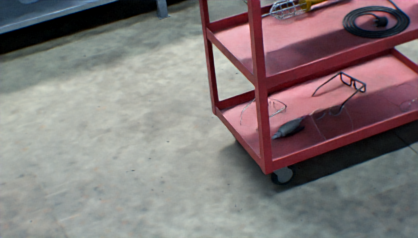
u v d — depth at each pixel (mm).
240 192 3171
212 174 3274
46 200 3247
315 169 3236
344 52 2914
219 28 3203
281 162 3047
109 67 3992
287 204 3091
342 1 3289
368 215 3001
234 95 3697
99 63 4031
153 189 3236
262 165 3039
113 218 3125
